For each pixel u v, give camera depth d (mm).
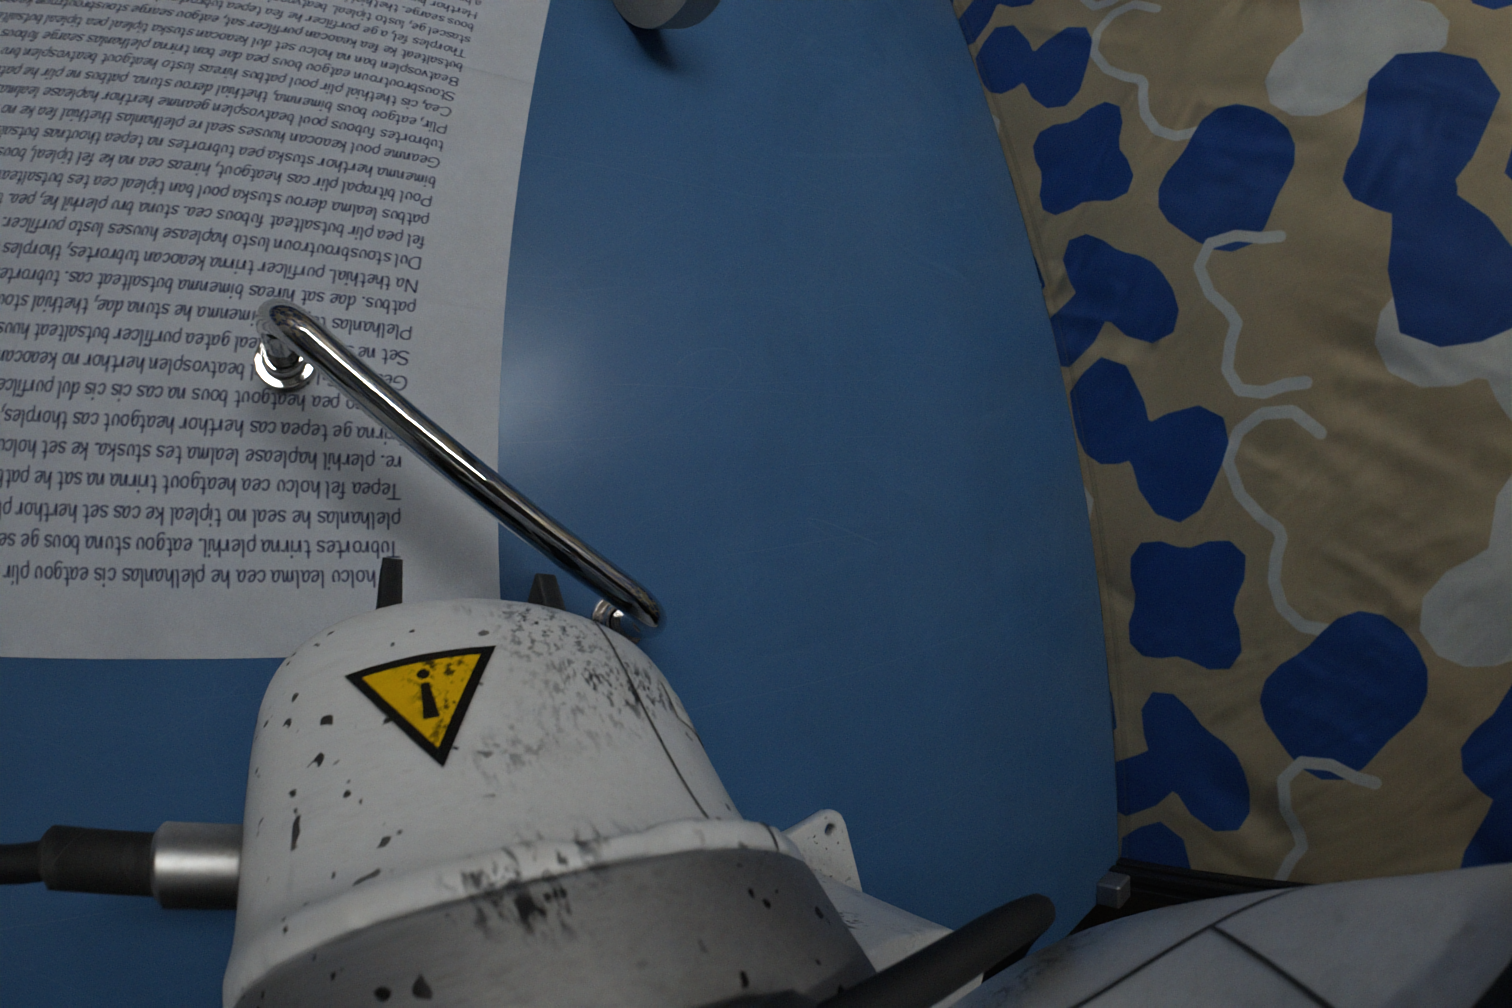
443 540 154
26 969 53
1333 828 246
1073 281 401
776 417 238
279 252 133
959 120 405
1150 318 356
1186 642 335
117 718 89
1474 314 199
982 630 295
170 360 111
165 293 110
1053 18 392
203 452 115
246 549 119
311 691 61
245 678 113
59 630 83
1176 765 332
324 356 106
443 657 70
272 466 126
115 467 98
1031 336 392
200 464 114
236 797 104
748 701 205
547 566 172
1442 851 194
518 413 175
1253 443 305
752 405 232
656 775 72
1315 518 275
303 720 58
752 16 283
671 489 203
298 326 103
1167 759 338
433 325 161
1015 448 347
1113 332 378
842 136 307
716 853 51
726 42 265
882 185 319
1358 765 241
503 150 183
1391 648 235
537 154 192
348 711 59
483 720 64
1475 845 180
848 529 250
